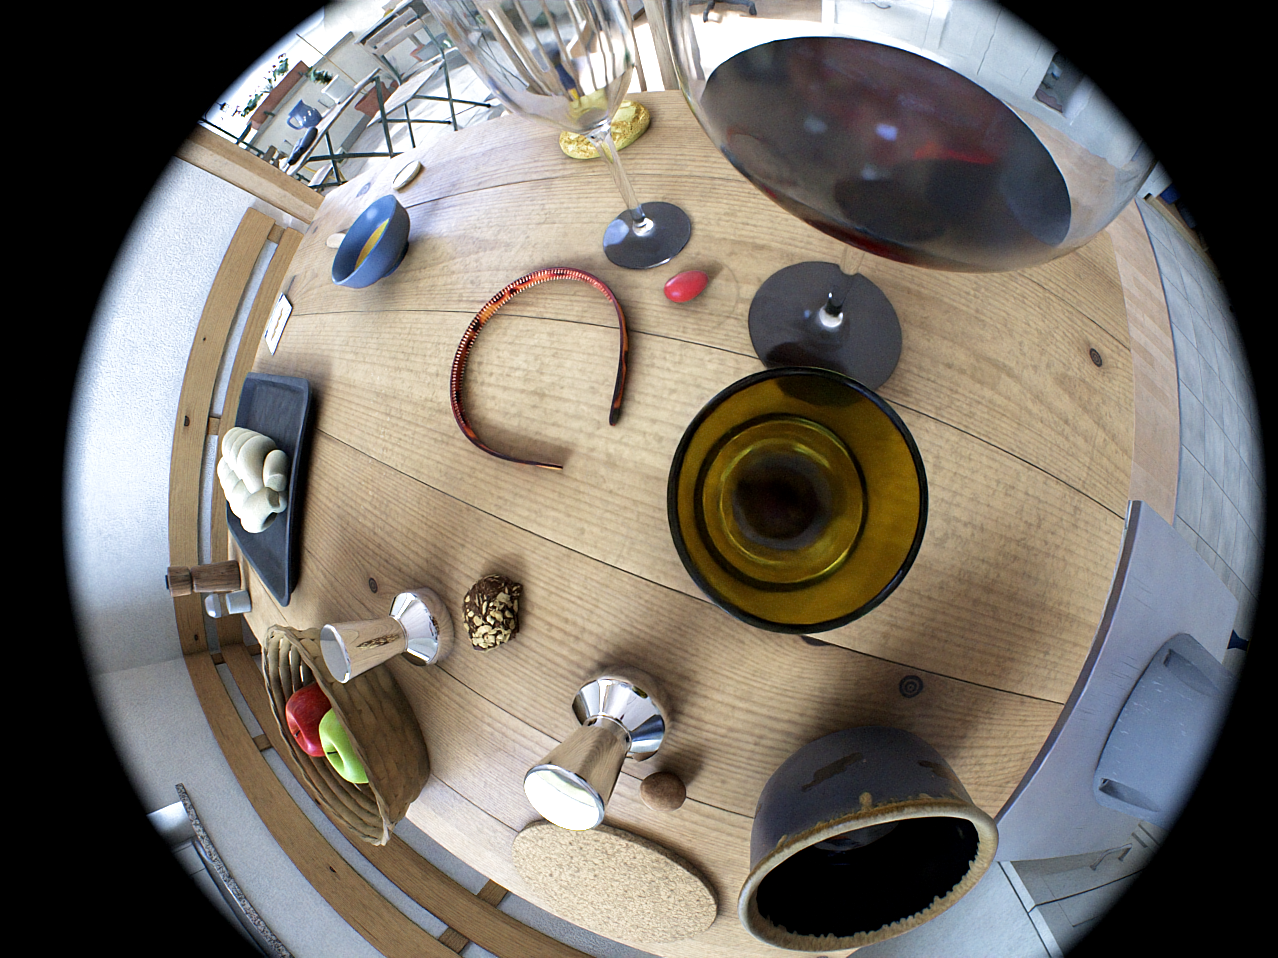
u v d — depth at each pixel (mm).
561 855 200
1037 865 206
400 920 292
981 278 148
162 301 245
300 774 461
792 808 116
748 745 181
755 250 181
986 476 152
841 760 125
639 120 187
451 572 226
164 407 351
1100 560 128
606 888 192
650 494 194
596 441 201
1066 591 136
